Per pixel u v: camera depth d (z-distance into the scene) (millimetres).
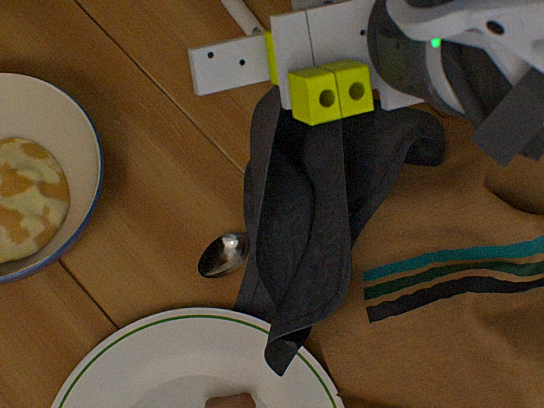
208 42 919
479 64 429
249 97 897
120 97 900
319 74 483
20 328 824
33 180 836
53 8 935
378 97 895
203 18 928
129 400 792
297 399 783
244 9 915
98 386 788
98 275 839
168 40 920
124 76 907
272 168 813
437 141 796
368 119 836
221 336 800
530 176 797
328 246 795
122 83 905
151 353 798
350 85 487
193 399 794
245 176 868
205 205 860
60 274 840
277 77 508
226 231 851
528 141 398
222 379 799
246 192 859
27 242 820
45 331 822
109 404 786
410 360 791
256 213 730
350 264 736
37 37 924
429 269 791
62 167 855
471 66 434
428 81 466
